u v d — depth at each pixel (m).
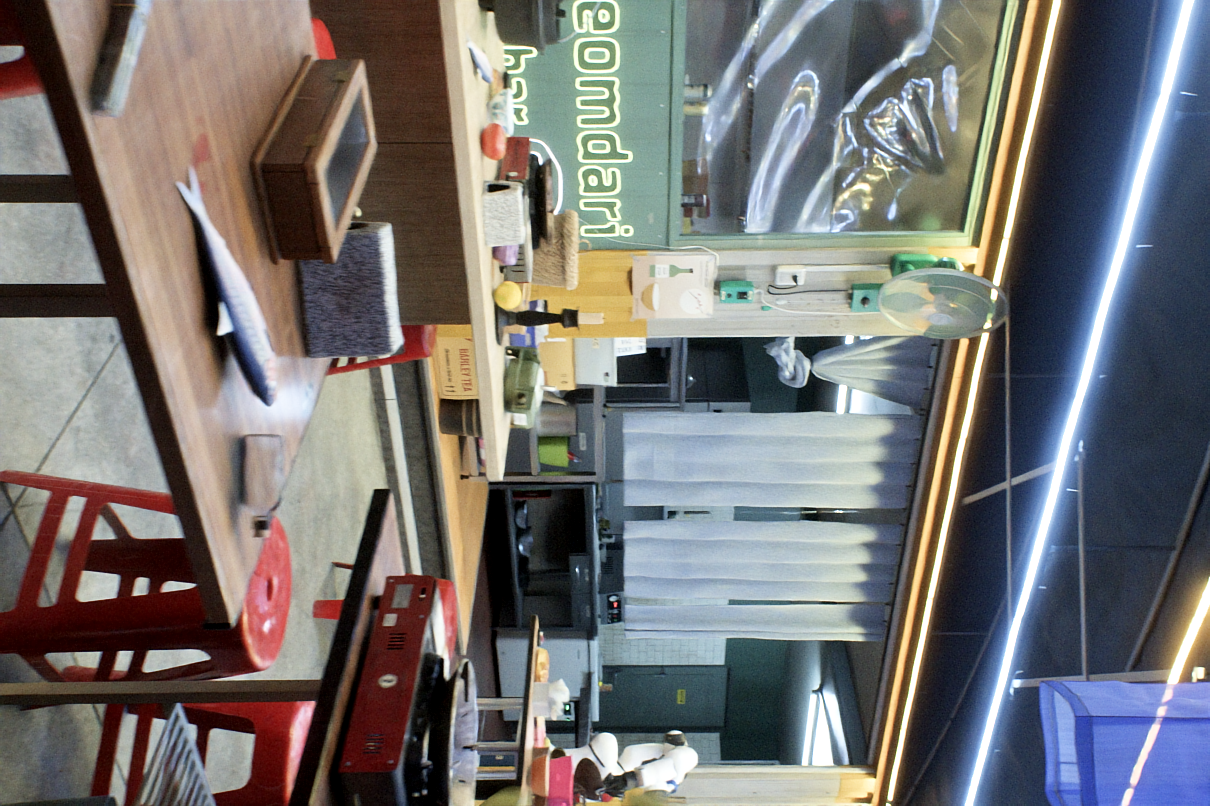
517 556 9.258
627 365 8.445
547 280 3.807
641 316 4.948
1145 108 4.353
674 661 10.715
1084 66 4.334
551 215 3.647
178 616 2.013
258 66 1.228
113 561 2.389
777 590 6.101
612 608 9.503
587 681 9.851
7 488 2.147
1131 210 3.406
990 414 5.265
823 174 6.946
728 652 10.644
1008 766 5.526
